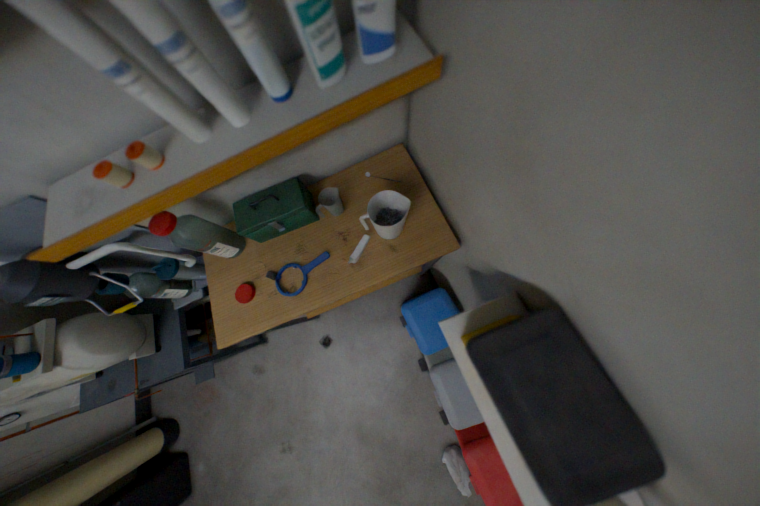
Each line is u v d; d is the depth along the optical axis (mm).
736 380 208
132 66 311
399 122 729
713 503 278
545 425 338
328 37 345
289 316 733
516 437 340
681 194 192
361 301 1602
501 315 516
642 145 203
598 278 302
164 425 1552
